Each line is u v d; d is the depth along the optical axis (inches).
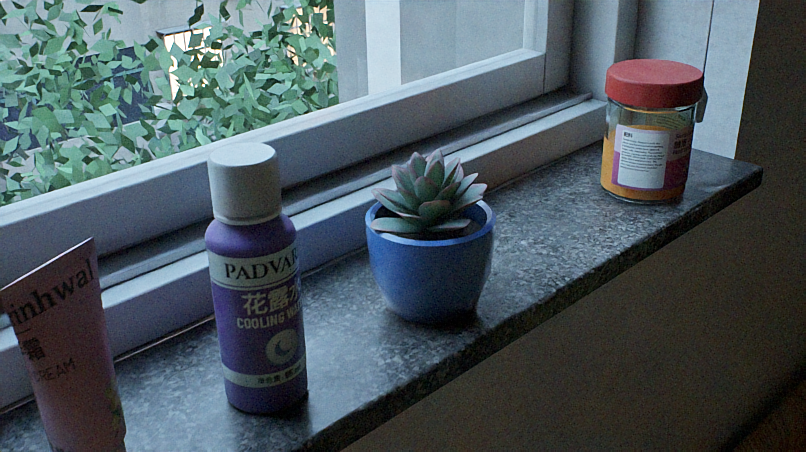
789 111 32.89
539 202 27.41
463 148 27.95
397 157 27.36
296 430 17.66
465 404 23.16
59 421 14.90
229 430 17.70
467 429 23.62
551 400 26.52
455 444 23.42
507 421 25.02
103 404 15.25
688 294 31.45
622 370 29.47
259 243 16.41
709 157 30.54
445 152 27.40
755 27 28.58
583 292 23.38
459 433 23.39
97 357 15.15
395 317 21.46
